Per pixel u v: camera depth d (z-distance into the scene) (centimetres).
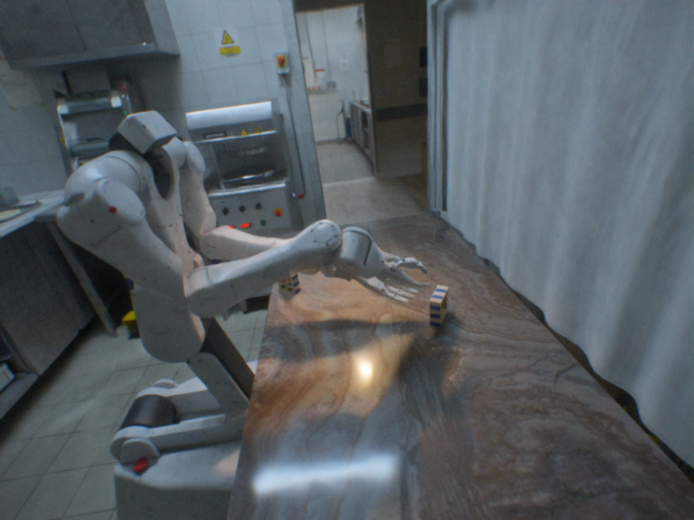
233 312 245.4
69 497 141.4
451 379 81.6
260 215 209.9
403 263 85.8
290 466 67.7
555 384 77.0
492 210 118.9
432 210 168.6
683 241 56.4
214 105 224.2
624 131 63.3
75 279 221.9
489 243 125.0
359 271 82.5
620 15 59.7
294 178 265.7
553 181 85.3
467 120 129.0
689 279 55.8
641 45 57.5
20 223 186.6
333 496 61.9
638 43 57.8
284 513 60.4
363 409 77.2
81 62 195.0
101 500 138.7
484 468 63.0
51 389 198.4
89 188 58.9
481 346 89.7
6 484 149.8
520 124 93.5
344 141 825.4
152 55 205.9
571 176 78.7
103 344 230.4
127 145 73.7
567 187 80.9
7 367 181.2
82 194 58.6
